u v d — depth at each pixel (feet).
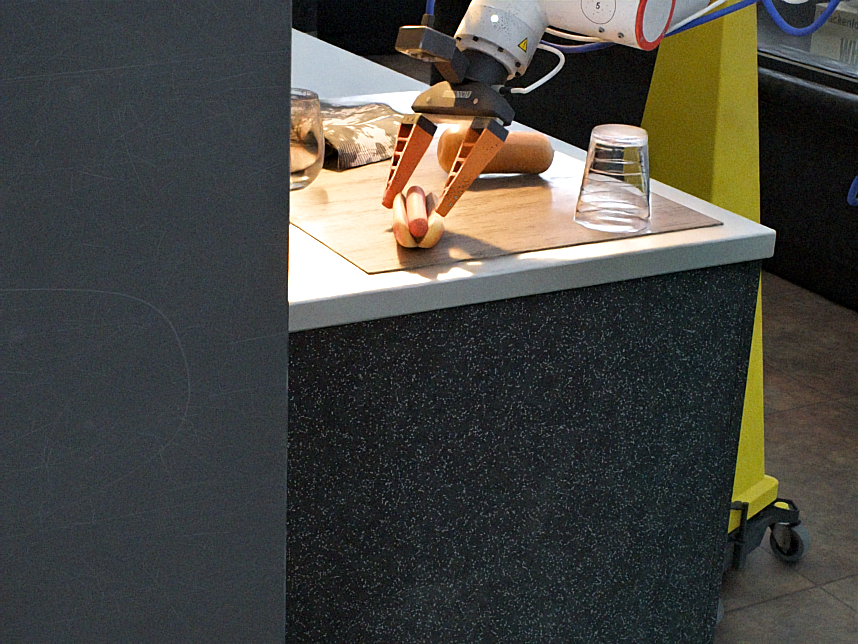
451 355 4.815
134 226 3.330
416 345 4.737
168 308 3.435
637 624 5.640
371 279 4.617
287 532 4.732
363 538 4.885
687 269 5.117
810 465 10.392
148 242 3.358
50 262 3.263
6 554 3.441
